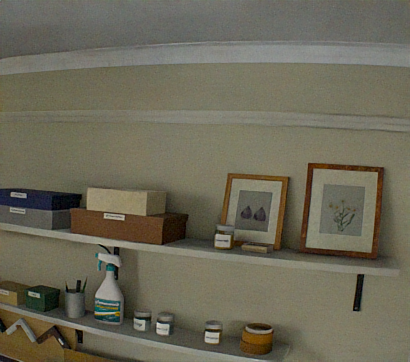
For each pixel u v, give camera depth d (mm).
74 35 1490
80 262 1747
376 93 1388
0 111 1896
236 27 1335
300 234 1470
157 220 1404
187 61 1599
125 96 1685
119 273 1689
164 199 1561
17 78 1866
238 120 1526
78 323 1562
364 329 1392
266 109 1510
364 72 1400
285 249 1459
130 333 1511
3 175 1884
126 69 1686
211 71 1574
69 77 1772
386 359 1362
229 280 1548
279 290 1490
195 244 1466
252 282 1521
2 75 1898
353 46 1376
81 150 1747
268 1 1097
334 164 1416
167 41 1536
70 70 1771
